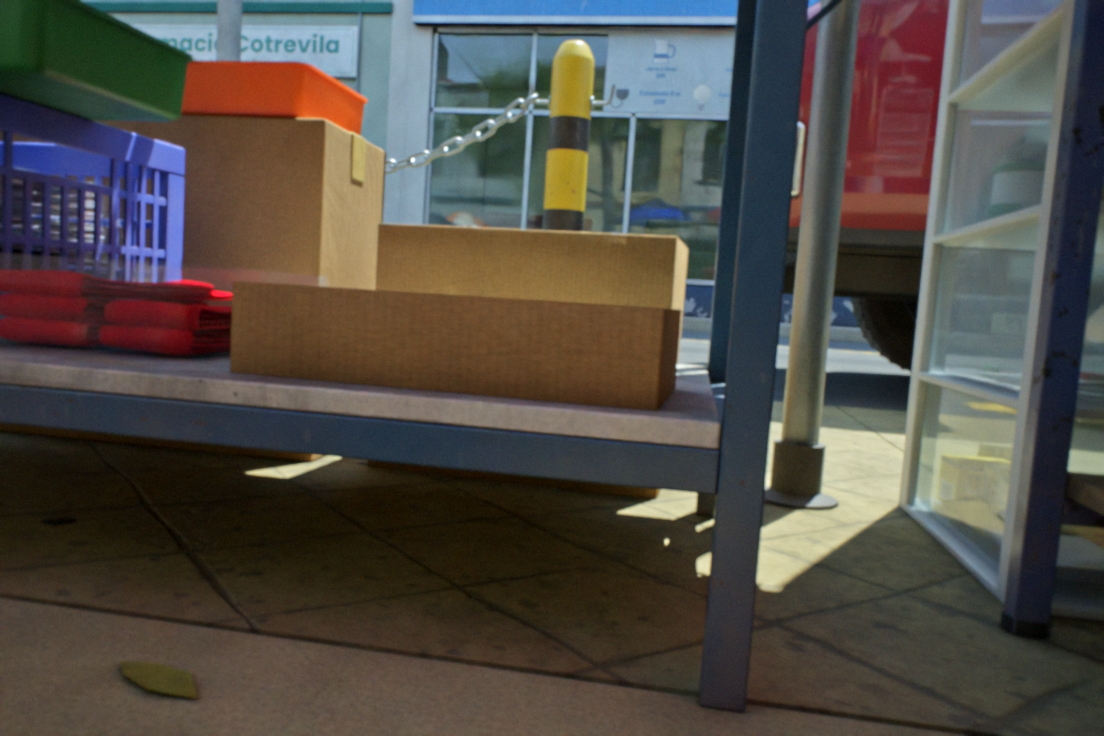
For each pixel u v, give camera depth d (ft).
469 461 1.643
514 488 3.322
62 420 1.800
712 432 1.559
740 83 2.932
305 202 3.468
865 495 3.607
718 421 1.581
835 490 3.672
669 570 2.411
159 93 2.485
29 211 2.457
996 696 1.721
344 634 1.826
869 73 6.676
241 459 3.538
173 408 1.750
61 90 2.254
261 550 2.360
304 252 3.485
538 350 1.712
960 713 1.635
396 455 1.669
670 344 1.850
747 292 1.521
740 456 1.545
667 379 1.850
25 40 2.043
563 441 1.606
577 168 6.874
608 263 3.263
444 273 3.419
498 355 1.732
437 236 3.415
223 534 2.485
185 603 1.943
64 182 2.582
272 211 3.499
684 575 2.375
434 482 3.338
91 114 2.573
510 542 2.588
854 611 2.169
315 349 1.826
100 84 2.258
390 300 1.778
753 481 1.544
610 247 3.257
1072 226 1.980
